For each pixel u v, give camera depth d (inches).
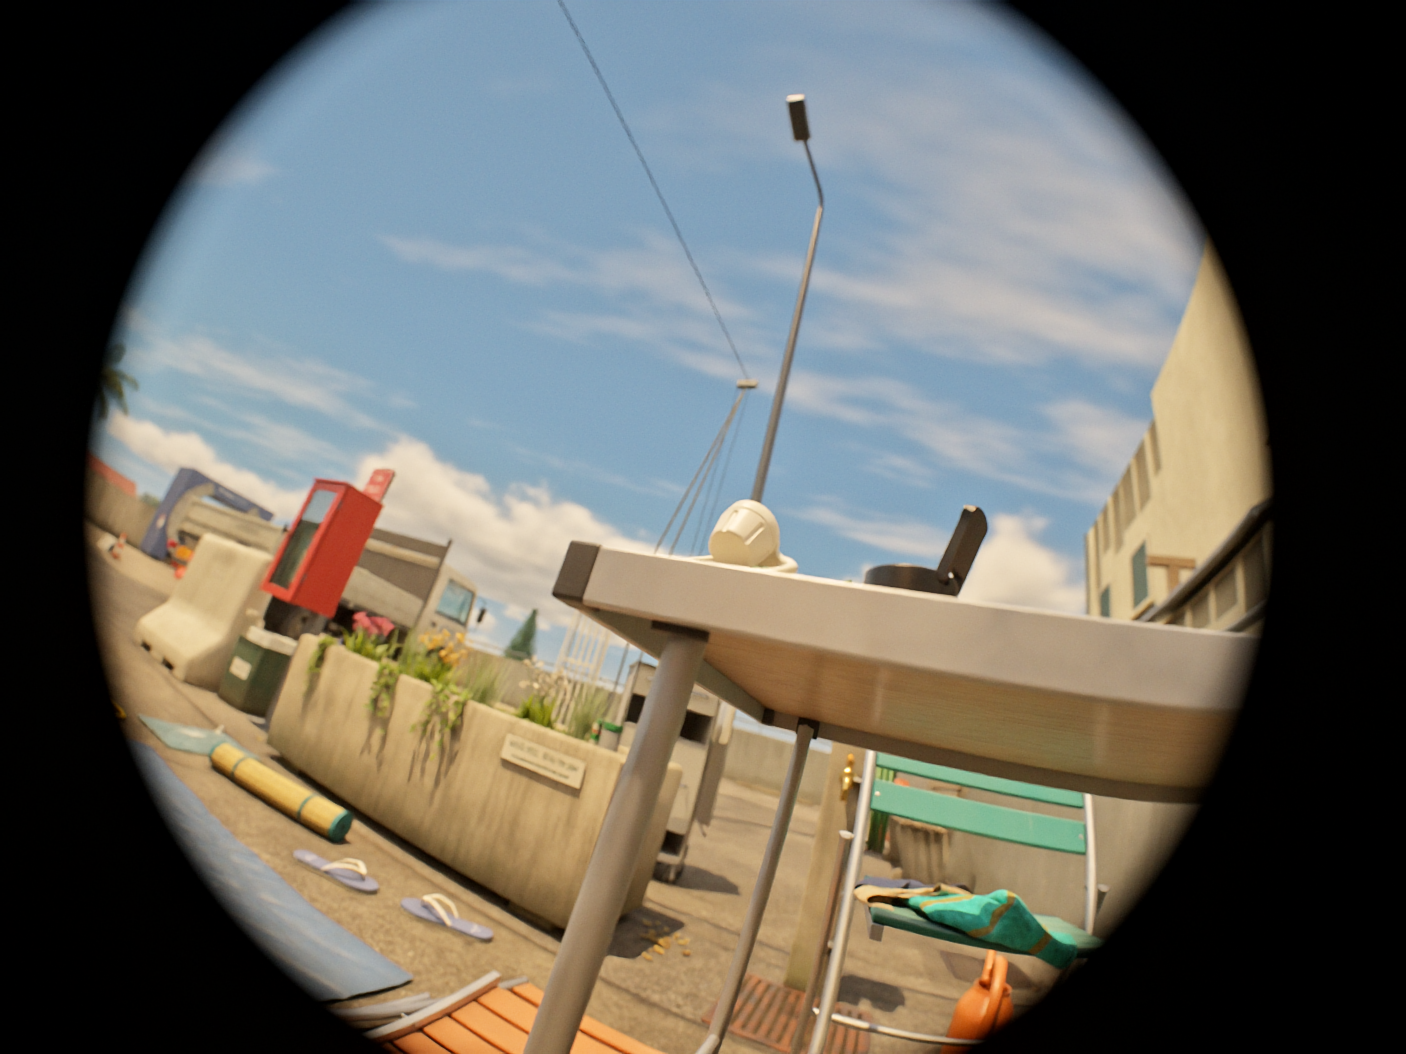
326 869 46.56
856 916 93.56
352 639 90.29
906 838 146.06
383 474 115.62
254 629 103.36
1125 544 366.01
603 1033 34.90
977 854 144.51
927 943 83.01
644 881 65.10
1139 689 6.92
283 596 93.90
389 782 65.90
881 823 56.66
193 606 113.21
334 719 73.66
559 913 52.08
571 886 52.90
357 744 70.29
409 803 63.60
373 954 34.85
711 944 62.71
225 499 770.22
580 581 11.11
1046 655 7.62
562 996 8.27
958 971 68.91
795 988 53.49
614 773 56.53
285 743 75.35
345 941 34.88
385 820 63.75
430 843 60.33
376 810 64.83
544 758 59.75
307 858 47.02
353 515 103.85
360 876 48.37
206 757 62.07
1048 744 17.15
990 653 7.93
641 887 64.47
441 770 63.99
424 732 66.06
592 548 11.39
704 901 81.12
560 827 56.00
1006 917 22.67
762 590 9.70
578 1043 30.03
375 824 67.11
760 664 17.07
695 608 9.99
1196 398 236.37
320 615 103.33
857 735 28.52
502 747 62.43
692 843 127.63
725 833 157.64
